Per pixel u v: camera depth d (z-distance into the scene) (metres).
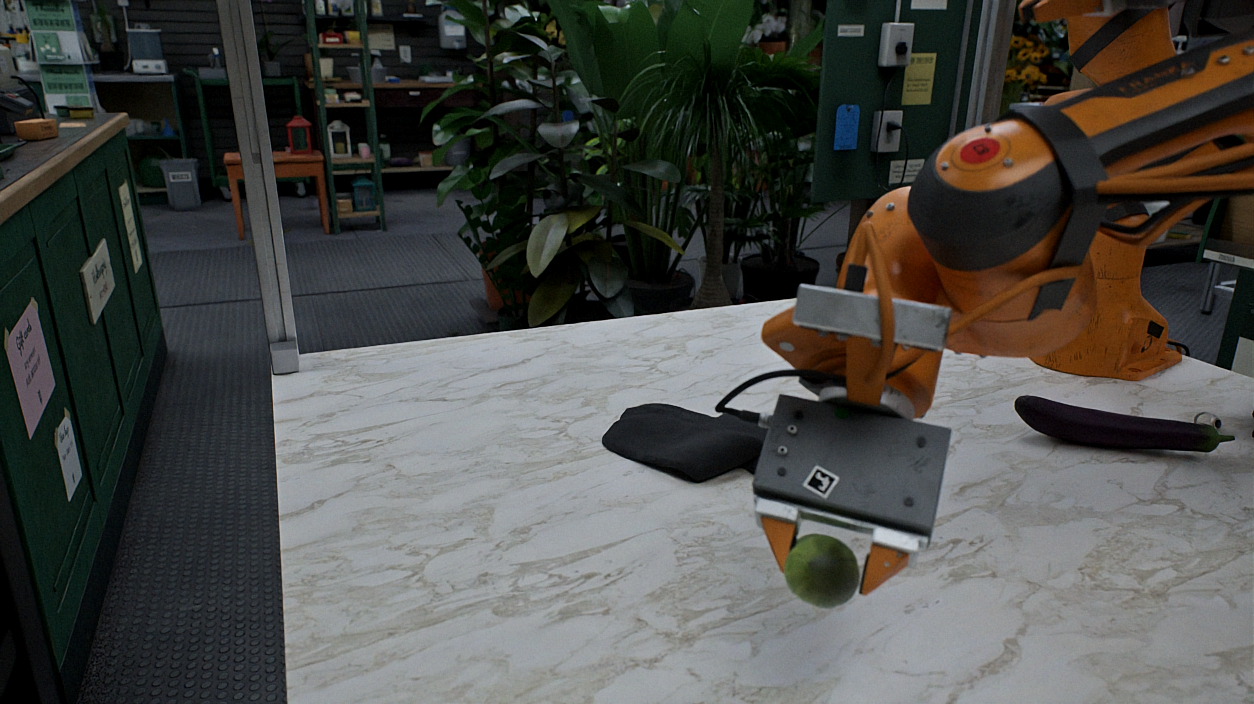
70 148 2.279
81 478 1.990
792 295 3.736
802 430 0.623
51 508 1.735
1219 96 0.534
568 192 2.781
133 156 6.826
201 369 3.399
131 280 2.951
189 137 6.936
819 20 7.396
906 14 2.681
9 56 2.763
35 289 1.828
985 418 1.143
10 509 0.569
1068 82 7.549
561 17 3.212
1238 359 1.979
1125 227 0.562
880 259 0.534
